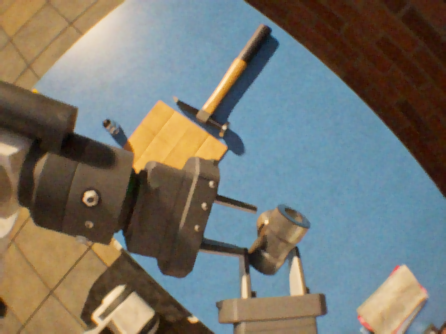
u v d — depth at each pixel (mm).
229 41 636
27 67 1484
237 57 607
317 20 823
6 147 144
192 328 1299
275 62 631
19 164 152
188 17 645
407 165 604
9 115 141
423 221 585
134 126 603
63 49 1500
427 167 924
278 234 263
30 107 147
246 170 594
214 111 593
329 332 547
